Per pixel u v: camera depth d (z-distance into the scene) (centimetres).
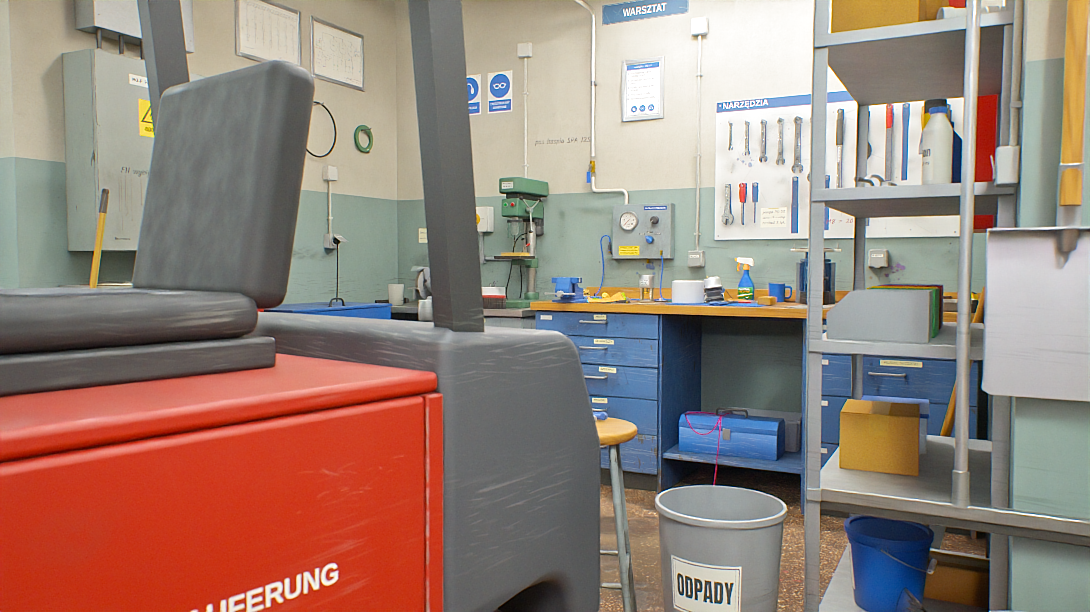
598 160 474.7
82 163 341.2
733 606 208.4
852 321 212.1
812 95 209.8
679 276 455.3
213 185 158.2
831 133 415.1
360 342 159.1
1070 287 165.0
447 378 146.3
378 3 520.5
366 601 133.2
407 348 150.6
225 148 157.4
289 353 174.0
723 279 444.1
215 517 112.9
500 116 503.1
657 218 452.0
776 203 428.7
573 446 174.2
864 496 183.9
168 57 203.3
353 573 131.0
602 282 474.4
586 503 178.3
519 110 496.9
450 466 147.3
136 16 359.5
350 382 131.5
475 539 152.1
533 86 492.0
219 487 113.2
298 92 153.7
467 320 150.9
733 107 436.9
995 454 195.7
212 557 112.8
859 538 229.5
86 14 345.3
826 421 358.0
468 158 149.9
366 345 158.0
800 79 422.2
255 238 148.8
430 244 149.1
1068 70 158.3
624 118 465.3
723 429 390.5
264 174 149.8
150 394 119.8
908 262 402.6
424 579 143.1
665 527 217.4
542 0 487.1
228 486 114.2
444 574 147.6
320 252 479.0
